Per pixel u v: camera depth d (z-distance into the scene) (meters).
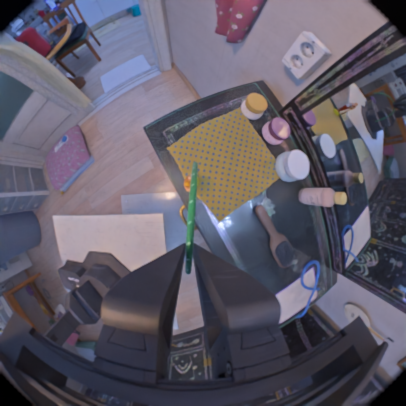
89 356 0.891
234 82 0.520
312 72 0.201
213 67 0.559
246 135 0.368
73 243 0.363
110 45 0.885
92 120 0.982
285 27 0.147
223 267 0.068
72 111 0.734
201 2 0.213
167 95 1.008
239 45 0.323
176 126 0.362
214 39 0.382
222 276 0.059
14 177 0.566
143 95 0.995
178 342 1.024
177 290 0.076
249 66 0.375
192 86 0.952
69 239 0.361
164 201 1.061
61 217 0.354
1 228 0.464
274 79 0.331
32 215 0.952
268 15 0.143
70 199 1.026
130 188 1.054
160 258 0.074
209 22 0.305
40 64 0.210
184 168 0.367
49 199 1.007
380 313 0.157
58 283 1.076
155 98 1.004
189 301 1.151
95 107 0.969
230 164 0.372
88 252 0.359
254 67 0.360
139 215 0.369
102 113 0.984
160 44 0.653
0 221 0.471
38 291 1.046
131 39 0.900
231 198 0.379
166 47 0.703
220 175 0.373
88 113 0.963
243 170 0.375
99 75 0.933
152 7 0.300
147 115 1.014
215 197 0.377
